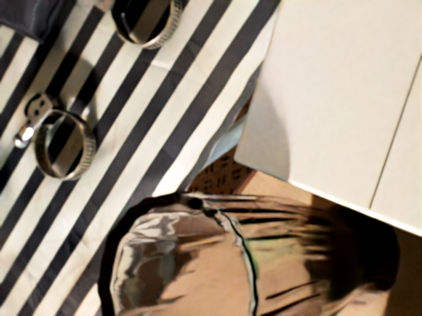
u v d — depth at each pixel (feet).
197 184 4.564
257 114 0.939
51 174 1.702
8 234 1.819
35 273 1.760
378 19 0.853
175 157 1.554
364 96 0.859
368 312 1.480
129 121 1.617
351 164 0.864
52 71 1.760
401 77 0.835
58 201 1.728
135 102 1.610
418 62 0.824
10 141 1.832
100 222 1.650
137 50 1.615
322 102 0.889
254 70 1.521
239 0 1.464
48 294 1.732
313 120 0.894
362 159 0.857
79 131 1.702
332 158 0.878
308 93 0.900
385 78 0.845
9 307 1.804
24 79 1.812
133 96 1.615
